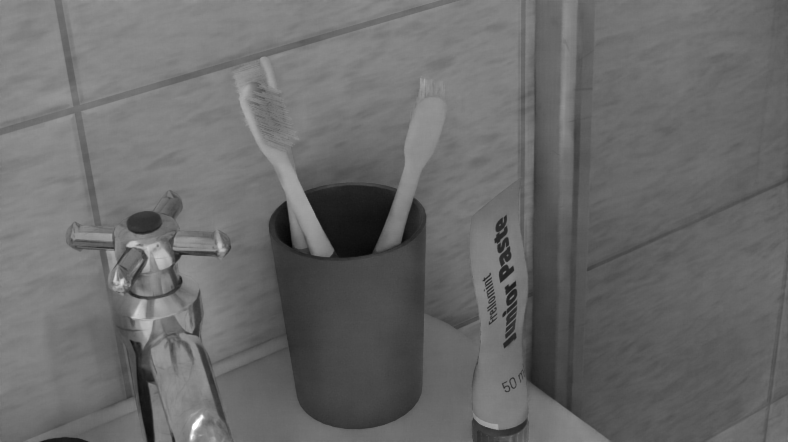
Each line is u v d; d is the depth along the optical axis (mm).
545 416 618
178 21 572
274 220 594
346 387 599
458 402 630
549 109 709
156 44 570
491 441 586
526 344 799
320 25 617
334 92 637
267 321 670
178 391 486
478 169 716
